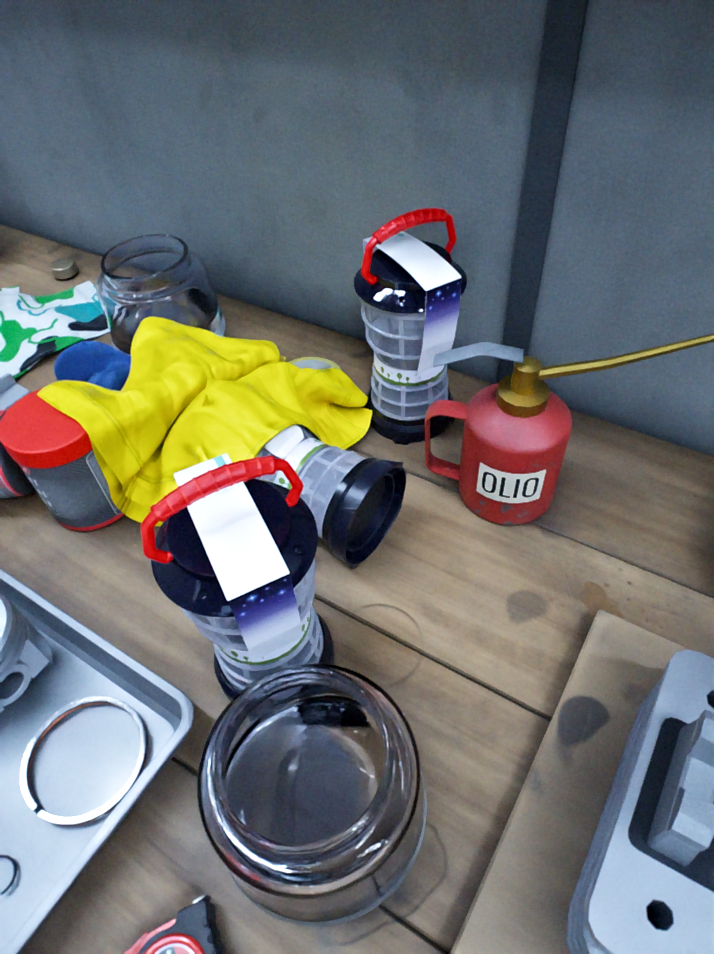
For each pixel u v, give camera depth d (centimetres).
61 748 39.3
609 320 50.5
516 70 41.8
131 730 39.8
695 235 42.7
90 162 71.5
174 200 68.3
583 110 41.2
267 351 55.9
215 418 45.8
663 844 25.7
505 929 30.5
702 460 52.2
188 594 30.0
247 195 62.2
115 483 48.2
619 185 43.2
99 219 77.9
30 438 44.5
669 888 25.6
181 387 49.1
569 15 37.8
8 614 38.7
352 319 66.1
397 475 47.2
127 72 59.7
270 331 67.7
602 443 54.1
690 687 31.1
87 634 41.3
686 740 28.1
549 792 34.5
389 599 45.2
